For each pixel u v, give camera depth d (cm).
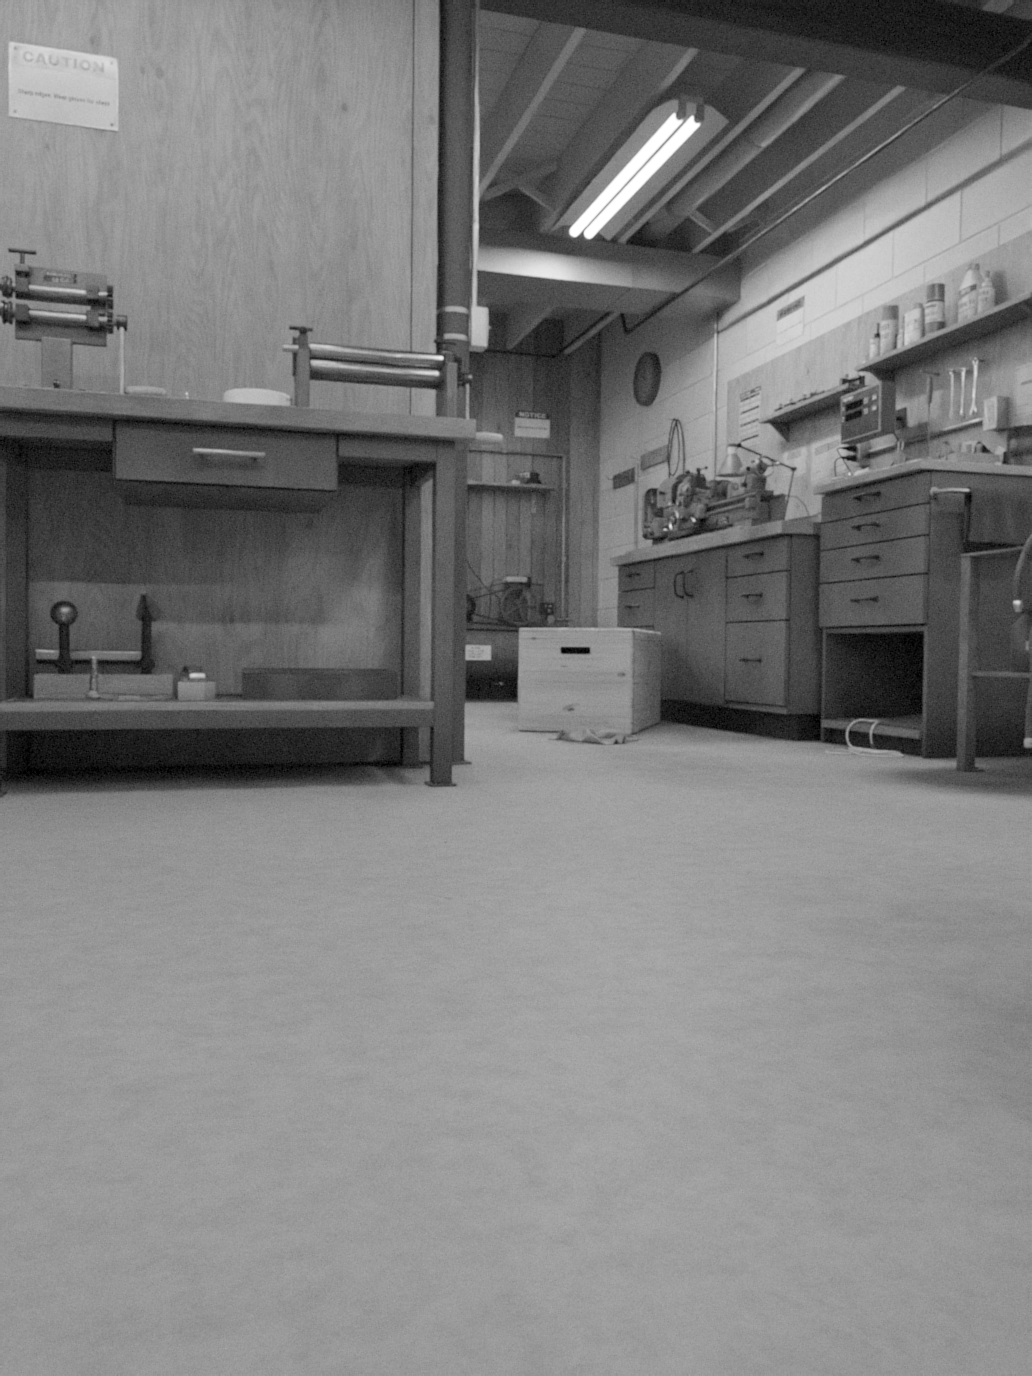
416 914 131.4
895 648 399.8
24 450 264.0
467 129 301.2
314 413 240.5
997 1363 49.2
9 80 266.3
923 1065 84.9
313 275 288.4
